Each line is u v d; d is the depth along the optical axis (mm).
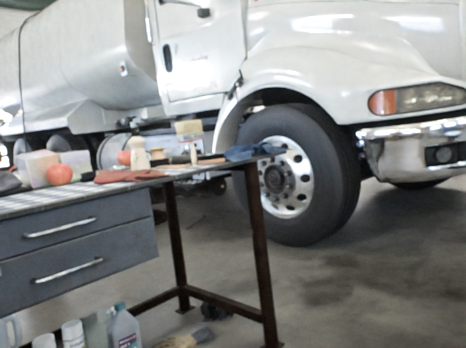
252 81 2956
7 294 1091
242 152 1737
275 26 2979
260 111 3015
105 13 4250
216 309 2075
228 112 3192
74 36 4796
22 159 1487
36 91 5893
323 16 2806
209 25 3381
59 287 1175
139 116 5464
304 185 2846
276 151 1792
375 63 2562
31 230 1122
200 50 3514
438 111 2351
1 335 1554
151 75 4309
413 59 2641
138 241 1337
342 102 2481
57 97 5743
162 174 1383
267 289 1749
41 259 1141
